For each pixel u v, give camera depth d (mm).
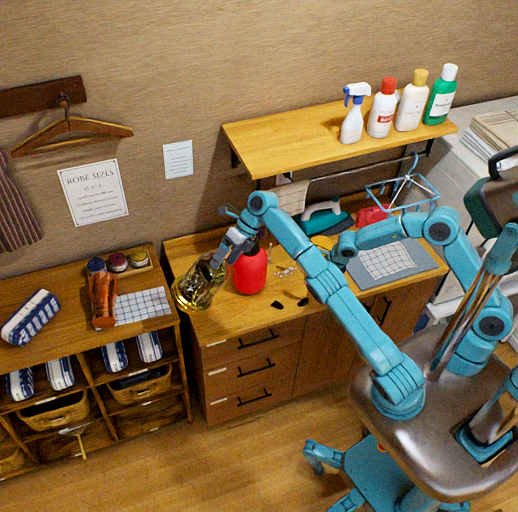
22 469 2276
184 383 2187
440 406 1481
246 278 1847
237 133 1733
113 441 2363
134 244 2048
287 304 1917
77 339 1756
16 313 1742
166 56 1525
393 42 1765
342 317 1319
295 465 2368
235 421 2508
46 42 1378
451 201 1974
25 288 1904
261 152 1663
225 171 1931
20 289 1901
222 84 1659
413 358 1587
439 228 1402
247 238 1438
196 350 2022
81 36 1399
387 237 1501
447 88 1654
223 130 1760
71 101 1507
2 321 1806
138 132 1681
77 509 2239
